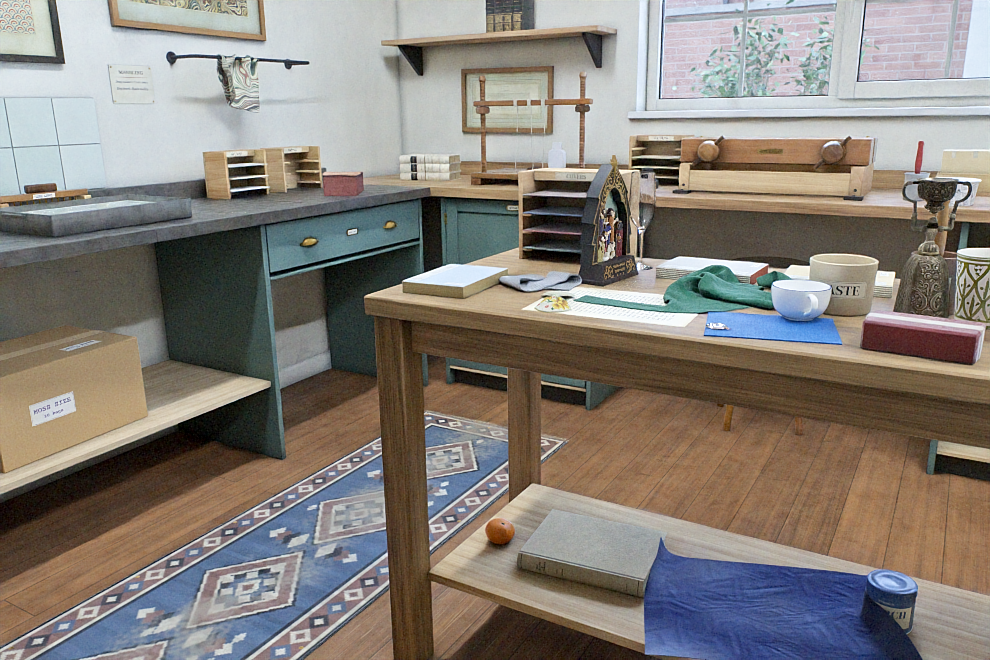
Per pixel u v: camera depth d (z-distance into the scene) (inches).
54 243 79.88
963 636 60.03
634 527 73.31
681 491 102.17
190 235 93.59
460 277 63.55
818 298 50.99
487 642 73.70
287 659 71.52
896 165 120.21
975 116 113.66
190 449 117.35
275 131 135.00
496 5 139.72
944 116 115.57
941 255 53.39
